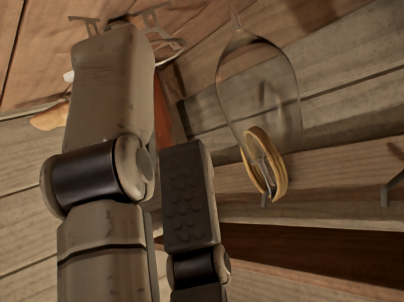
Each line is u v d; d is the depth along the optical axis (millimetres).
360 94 577
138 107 74
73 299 57
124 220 60
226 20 696
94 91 75
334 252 544
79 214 61
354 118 597
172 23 613
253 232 765
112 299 55
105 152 62
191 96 959
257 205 860
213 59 761
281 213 800
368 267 468
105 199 61
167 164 124
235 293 1048
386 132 559
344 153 567
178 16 589
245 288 998
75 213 61
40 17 438
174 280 107
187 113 997
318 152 606
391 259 470
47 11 429
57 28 485
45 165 65
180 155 125
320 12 535
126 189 61
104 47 83
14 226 879
